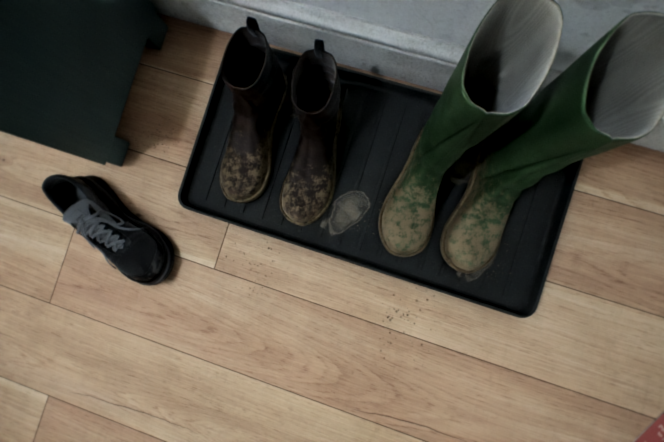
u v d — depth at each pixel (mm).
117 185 766
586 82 346
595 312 677
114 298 756
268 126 692
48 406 757
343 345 713
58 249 771
